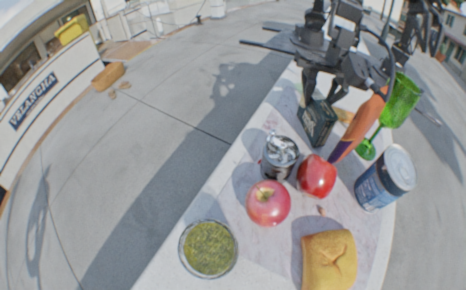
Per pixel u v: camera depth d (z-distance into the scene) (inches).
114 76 66.50
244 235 9.78
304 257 7.96
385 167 7.30
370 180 8.70
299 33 25.96
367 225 8.93
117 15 102.46
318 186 9.05
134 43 111.41
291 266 8.23
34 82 54.57
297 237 9.37
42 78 60.69
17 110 44.70
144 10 246.78
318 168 9.23
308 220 9.99
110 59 96.74
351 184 11.18
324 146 13.64
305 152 13.41
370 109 6.78
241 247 9.29
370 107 6.70
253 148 13.97
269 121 15.78
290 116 16.08
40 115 67.78
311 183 9.23
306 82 11.10
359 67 6.72
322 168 9.18
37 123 66.32
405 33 13.18
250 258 8.82
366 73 6.64
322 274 6.35
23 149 55.34
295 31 30.63
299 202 10.87
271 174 10.86
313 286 6.19
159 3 267.44
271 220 8.25
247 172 12.64
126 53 96.68
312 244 7.82
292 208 10.65
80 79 95.39
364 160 12.36
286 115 16.19
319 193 9.13
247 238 9.64
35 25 58.61
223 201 11.31
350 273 5.98
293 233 9.58
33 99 57.73
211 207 11.07
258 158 13.35
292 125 15.34
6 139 37.14
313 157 9.84
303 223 9.91
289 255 8.70
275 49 24.95
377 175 8.00
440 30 3.60
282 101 17.55
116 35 125.27
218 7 115.94
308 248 7.88
